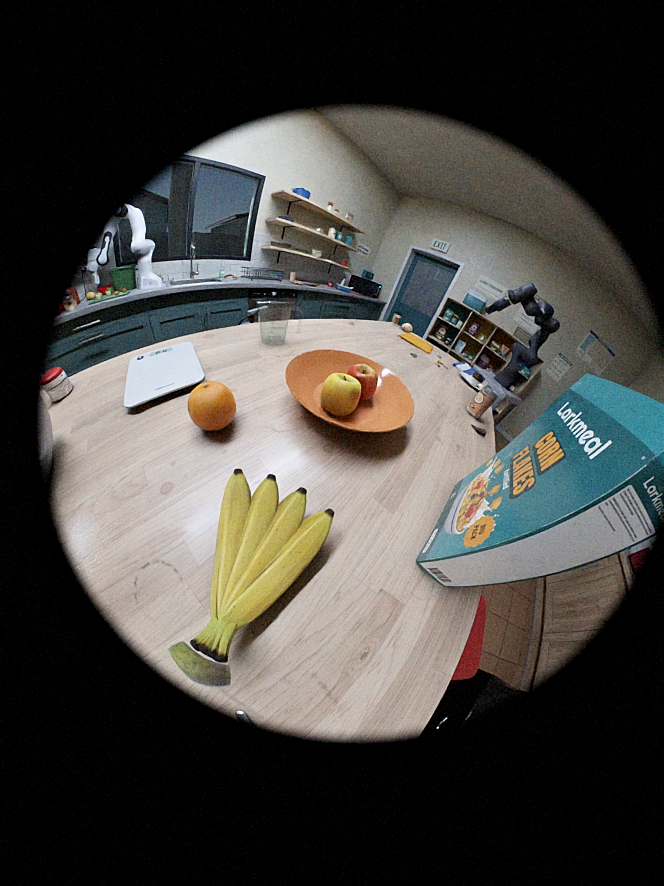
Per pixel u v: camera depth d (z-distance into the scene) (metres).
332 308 2.260
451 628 0.133
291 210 1.211
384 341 0.835
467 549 0.133
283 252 1.586
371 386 0.355
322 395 0.311
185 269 0.946
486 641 0.559
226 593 0.088
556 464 0.102
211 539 0.140
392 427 0.289
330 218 1.529
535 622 0.600
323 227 1.509
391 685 0.076
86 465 0.093
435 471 0.328
